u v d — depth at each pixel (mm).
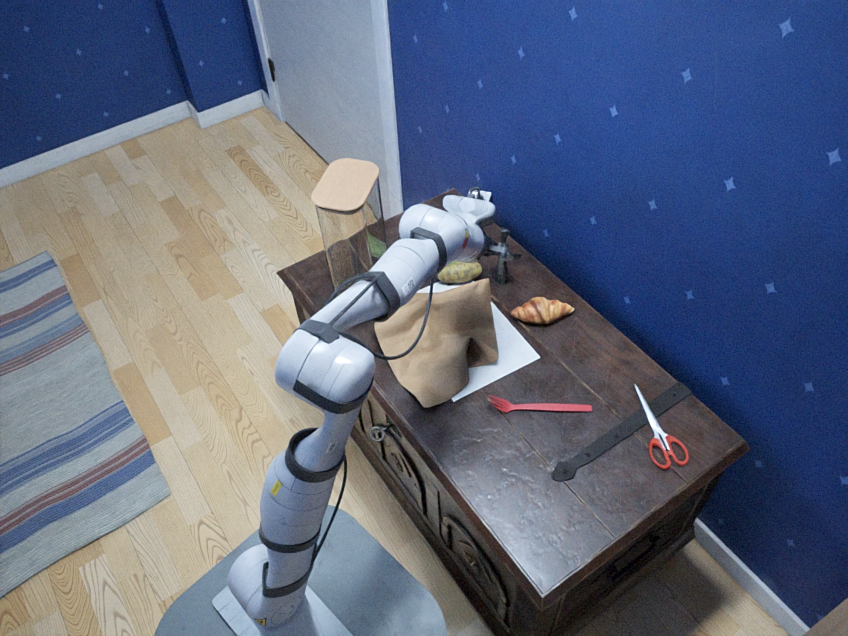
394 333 1474
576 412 1360
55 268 2387
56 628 1614
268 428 1952
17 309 2273
